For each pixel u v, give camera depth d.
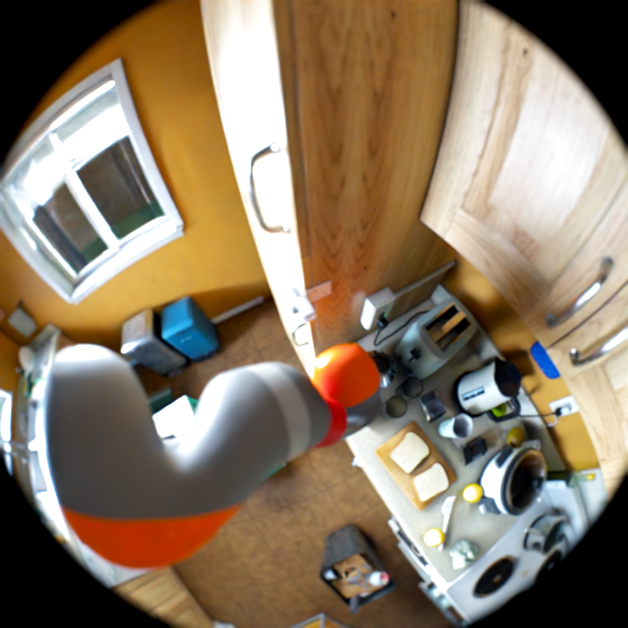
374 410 0.344
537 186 0.146
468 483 0.446
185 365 1.611
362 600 0.380
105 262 0.960
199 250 1.276
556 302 0.179
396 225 0.372
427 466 0.497
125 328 1.199
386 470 0.519
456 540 0.327
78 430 0.067
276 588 0.622
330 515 1.018
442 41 0.094
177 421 0.599
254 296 1.911
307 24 0.074
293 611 0.467
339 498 1.090
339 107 0.163
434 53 0.112
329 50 0.103
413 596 0.479
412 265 0.536
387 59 0.121
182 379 1.590
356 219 0.315
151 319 1.267
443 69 0.134
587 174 0.071
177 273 1.300
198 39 0.315
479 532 0.320
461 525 0.359
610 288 0.088
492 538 0.285
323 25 0.077
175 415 0.611
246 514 1.009
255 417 0.183
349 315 0.574
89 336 1.113
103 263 0.954
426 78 0.147
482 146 0.188
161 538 0.065
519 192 0.176
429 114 0.198
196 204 1.033
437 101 0.181
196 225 1.133
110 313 1.142
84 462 0.058
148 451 0.110
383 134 0.209
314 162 0.210
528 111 0.094
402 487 0.470
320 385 0.344
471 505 0.395
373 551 0.711
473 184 0.243
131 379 0.140
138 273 1.106
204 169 0.902
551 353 0.201
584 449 0.223
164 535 0.068
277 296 1.035
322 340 0.615
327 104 0.156
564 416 0.337
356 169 0.241
